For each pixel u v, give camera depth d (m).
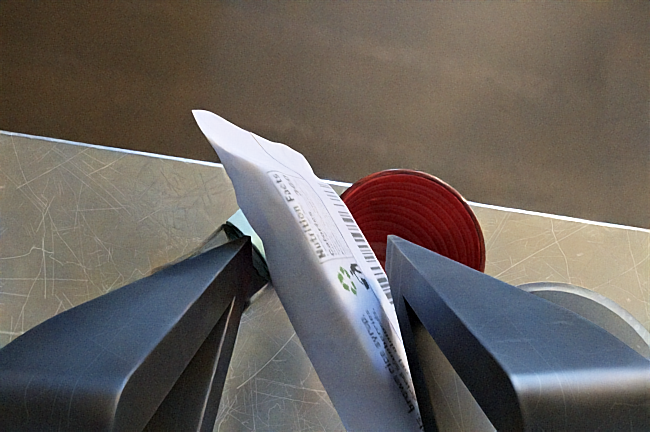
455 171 1.406
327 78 1.430
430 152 1.411
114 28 1.399
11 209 0.382
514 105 1.470
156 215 0.392
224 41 1.423
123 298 0.098
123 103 1.354
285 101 1.402
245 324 0.381
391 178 0.316
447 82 1.465
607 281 0.417
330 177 1.366
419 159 1.404
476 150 1.427
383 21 1.488
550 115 1.475
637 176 1.459
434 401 0.112
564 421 0.071
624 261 0.422
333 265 0.131
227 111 1.378
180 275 0.111
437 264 0.119
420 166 1.399
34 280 0.373
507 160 1.429
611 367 0.075
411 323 0.125
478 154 1.425
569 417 0.071
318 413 0.372
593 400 0.071
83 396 0.070
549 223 0.423
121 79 1.368
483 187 1.404
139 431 0.078
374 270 0.157
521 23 1.534
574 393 0.072
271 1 1.465
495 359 0.078
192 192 0.399
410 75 1.458
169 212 0.393
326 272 0.129
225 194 0.401
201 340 0.105
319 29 1.461
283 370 0.376
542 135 1.458
